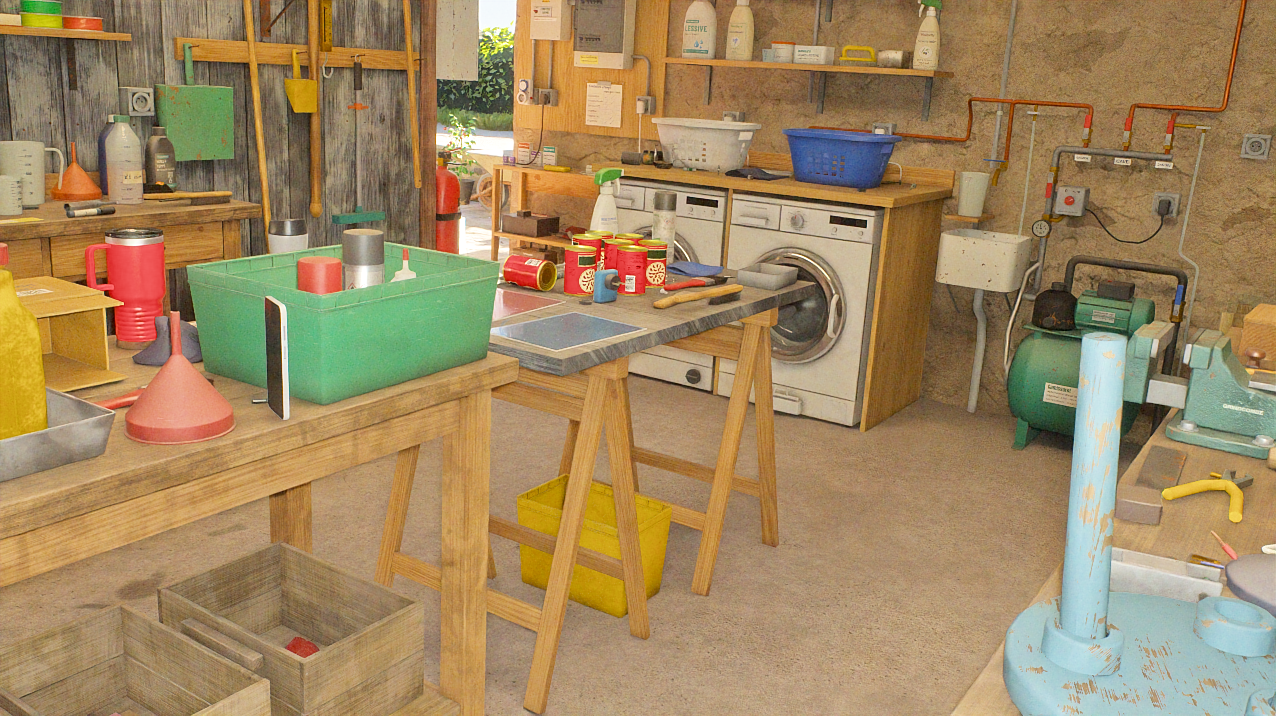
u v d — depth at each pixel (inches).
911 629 105.28
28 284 65.34
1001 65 166.59
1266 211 150.33
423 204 176.12
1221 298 155.36
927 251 172.23
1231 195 152.49
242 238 149.06
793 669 96.97
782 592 111.35
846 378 163.23
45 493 48.24
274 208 152.39
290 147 152.75
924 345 179.79
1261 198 150.50
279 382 59.18
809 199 165.37
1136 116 157.23
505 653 96.89
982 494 141.41
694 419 165.42
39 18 116.52
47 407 55.78
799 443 157.18
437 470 139.07
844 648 101.05
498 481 136.54
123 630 74.50
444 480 74.78
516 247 219.19
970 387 176.50
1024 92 165.45
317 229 159.39
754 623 104.72
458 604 76.23
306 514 87.15
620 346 84.82
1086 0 158.40
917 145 176.44
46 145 124.76
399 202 172.00
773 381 170.38
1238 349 75.34
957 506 136.88
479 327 72.54
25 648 69.05
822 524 129.00
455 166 411.62
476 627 77.44
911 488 142.12
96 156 129.90
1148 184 158.21
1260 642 31.03
